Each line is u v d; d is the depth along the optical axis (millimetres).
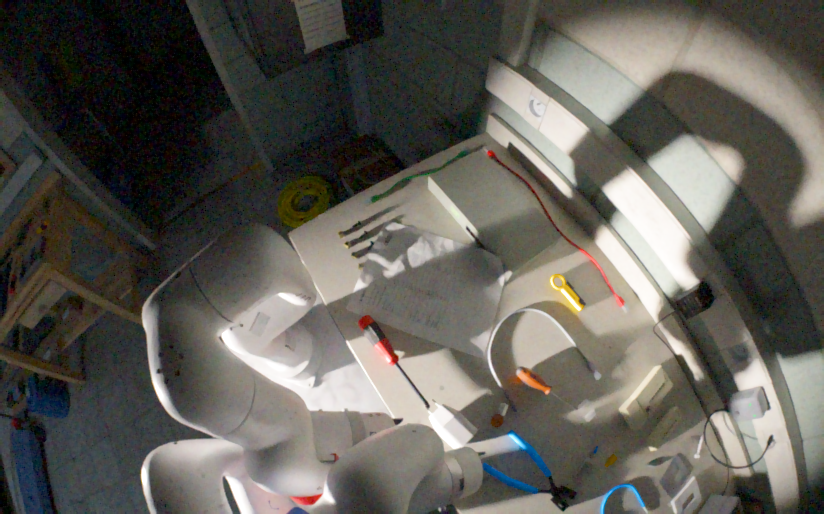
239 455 296
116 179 1604
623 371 535
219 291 257
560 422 508
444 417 503
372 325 577
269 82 1436
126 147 2326
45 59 988
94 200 1205
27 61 837
